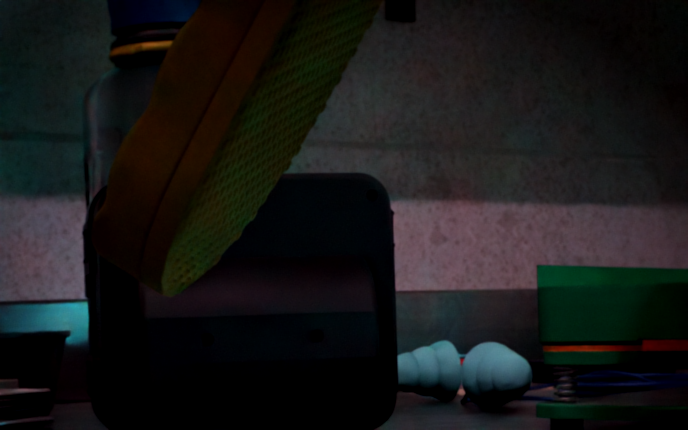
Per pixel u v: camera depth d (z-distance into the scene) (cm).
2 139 88.4
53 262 90.2
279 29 29.2
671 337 51.7
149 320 54.9
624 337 52.9
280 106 33.4
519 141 106.3
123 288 57.1
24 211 89.2
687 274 64.3
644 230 112.2
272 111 33.3
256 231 58.0
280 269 56.7
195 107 30.4
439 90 102.8
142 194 31.5
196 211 31.8
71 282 90.9
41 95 89.3
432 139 102.7
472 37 104.0
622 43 110.5
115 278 57.0
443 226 103.5
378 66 100.4
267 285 56.1
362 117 100.0
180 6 72.6
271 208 58.0
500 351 70.2
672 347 51.6
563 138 108.2
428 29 102.2
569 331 54.4
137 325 56.2
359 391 57.2
